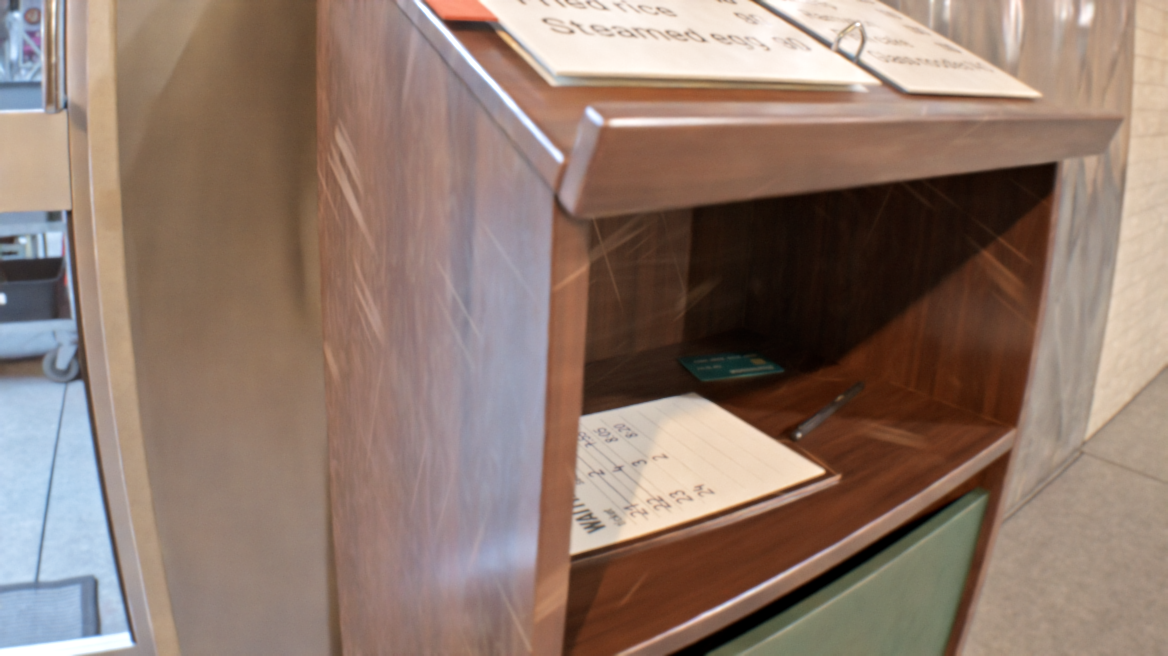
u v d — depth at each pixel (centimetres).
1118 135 144.9
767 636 34.9
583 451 47.0
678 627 29.6
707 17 35.9
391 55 37.4
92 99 53.6
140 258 55.7
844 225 60.6
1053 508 137.2
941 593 44.9
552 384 24.6
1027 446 134.8
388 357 39.9
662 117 20.5
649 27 32.0
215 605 60.5
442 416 33.2
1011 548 126.1
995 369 46.7
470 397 30.3
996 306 46.9
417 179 34.8
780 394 55.0
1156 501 131.3
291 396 61.2
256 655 62.4
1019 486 140.0
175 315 57.3
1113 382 171.0
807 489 40.3
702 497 40.3
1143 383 190.7
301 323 60.9
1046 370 135.1
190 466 58.7
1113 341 165.3
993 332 47.0
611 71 26.3
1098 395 164.8
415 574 38.0
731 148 22.2
